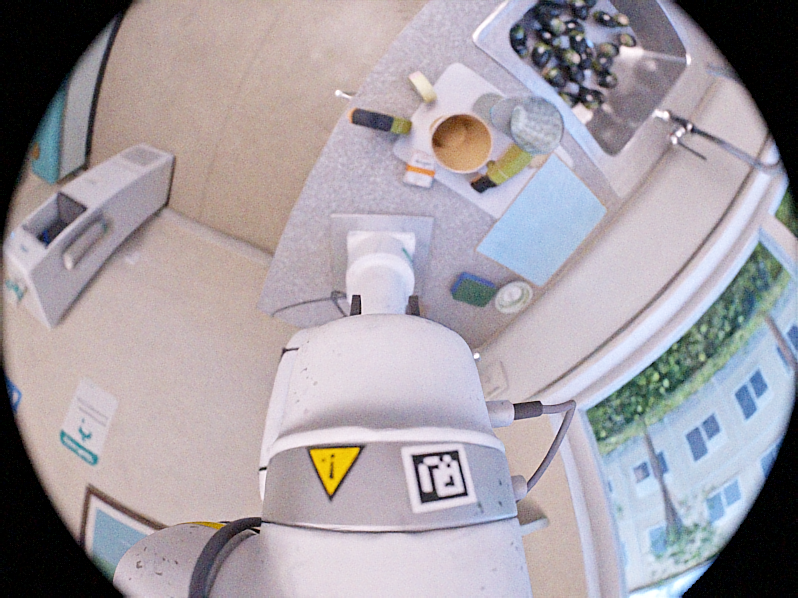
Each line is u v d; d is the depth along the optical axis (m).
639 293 0.435
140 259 0.987
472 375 0.097
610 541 0.291
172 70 0.728
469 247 0.581
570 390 0.524
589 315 0.535
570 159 0.441
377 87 0.362
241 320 1.206
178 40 0.614
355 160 0.448
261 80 0.920
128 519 0.359
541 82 0.343
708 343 2.069
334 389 0.080
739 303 1.691
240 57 0.807
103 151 0.865
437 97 0.348
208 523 0.053
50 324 0.424
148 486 0.502
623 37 0.298
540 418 0.548
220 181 1.239
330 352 0.091
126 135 0.873
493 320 0.735
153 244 1.088
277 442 0.065
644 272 0.434
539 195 0.497
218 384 0.944
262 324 1.268
